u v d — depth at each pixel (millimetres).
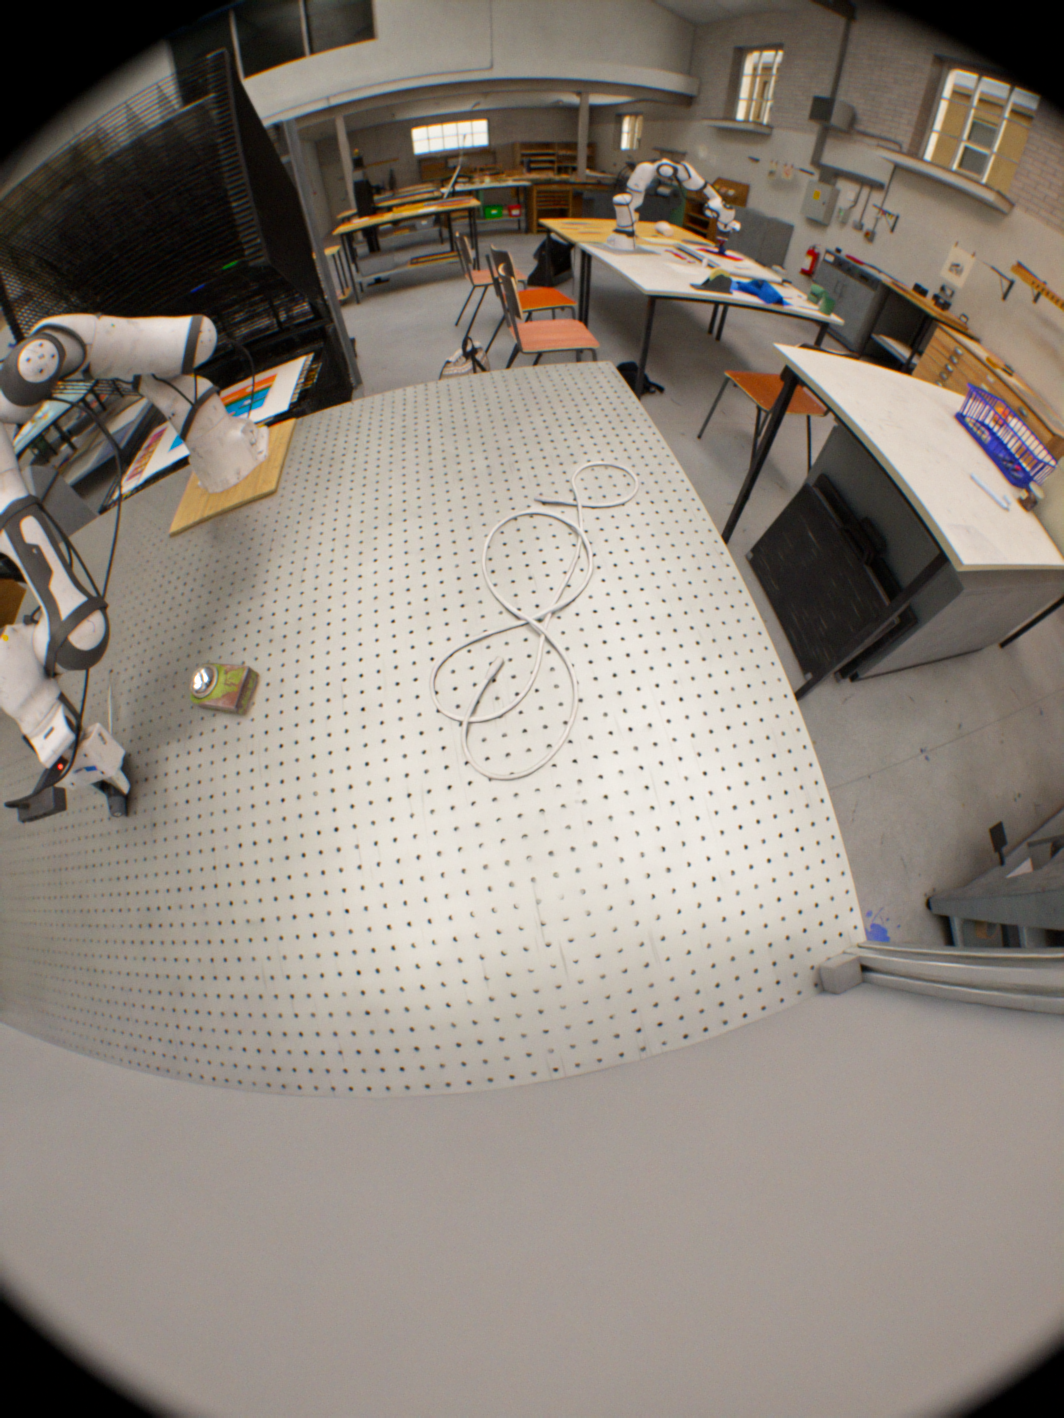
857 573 1242
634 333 2504
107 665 585
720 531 1789
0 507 212
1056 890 699
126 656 590
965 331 1767
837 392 850
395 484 703
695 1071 360
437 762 540
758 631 610
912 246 1736
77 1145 129
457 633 599
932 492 730
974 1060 177
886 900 1285
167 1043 389
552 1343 71
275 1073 397
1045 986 176
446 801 524
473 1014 443
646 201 2768
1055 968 167
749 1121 243
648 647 596
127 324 290
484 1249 149
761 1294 79
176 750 535
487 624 604
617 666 585
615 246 1672
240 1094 368
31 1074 203
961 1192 80
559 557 644
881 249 2075
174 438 1267
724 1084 316
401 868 497
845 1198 124
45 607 304
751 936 474
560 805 525
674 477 715
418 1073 415
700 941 474
